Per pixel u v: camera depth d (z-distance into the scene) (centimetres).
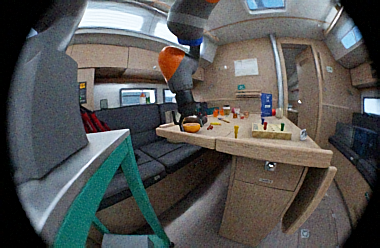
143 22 68.7
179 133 41.8
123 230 39.2
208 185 105.3
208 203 80.7
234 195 37.7
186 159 85.2
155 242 30.9
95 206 6.5
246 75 151.0
